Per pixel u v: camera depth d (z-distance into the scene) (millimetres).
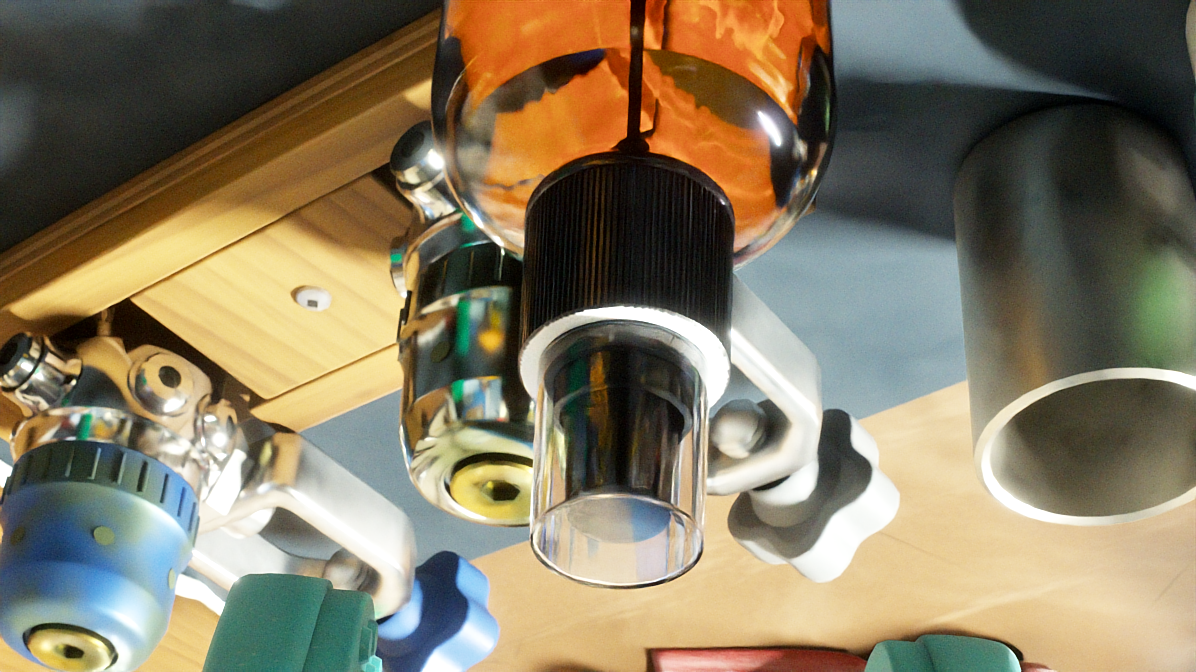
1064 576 548
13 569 399
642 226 245
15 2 384
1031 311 365
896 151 409
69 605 394
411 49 379
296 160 388
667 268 242
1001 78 391
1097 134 387
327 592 149
